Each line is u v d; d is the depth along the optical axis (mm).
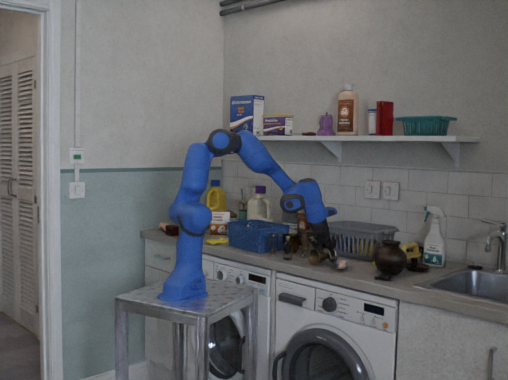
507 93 2183
